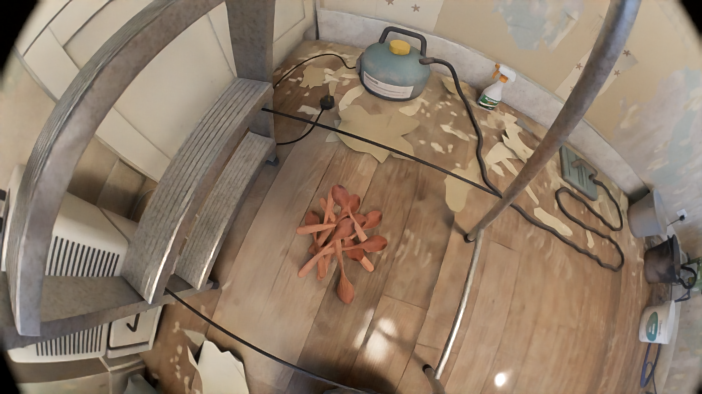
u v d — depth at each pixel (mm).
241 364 475
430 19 656
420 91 767
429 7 608
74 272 183
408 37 758
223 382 464
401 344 540
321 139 717
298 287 574
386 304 573
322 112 754
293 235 617
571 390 462
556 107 703
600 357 498
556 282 606
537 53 564
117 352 282
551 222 676
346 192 587
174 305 522
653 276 545
